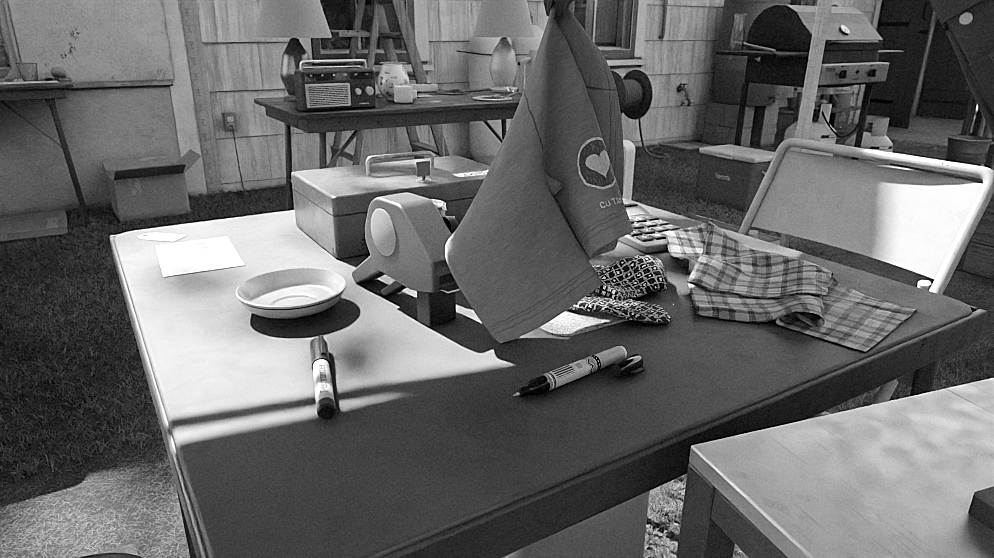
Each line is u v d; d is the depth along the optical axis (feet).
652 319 2.393
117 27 12.255
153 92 12.924
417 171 3.228
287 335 2.309
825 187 4.883
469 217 2.164
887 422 1.785
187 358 2.145
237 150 14.138
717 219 12.542
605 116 2.228
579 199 2.159
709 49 20.393
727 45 19.271
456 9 15.739
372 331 2.345
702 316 2.488
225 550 1.362
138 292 2.669
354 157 13.627
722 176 13.316
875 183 4.630
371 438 1.736
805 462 1.618
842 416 1.812
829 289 2.708
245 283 2.518
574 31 2.064
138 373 6.811
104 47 12.244
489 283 2.198
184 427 1.777
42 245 10.607
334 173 3.425
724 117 19.885
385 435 1.749
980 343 7.508
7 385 6.542
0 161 12.000
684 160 17.948
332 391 1.887
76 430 5.866
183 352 2.184
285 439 1.729
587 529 3.779
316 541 1.388
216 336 2.298
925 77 26.846
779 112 21.061
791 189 5.051
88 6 11.935
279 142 14.544
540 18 16.985
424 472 1.605
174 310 2.504
